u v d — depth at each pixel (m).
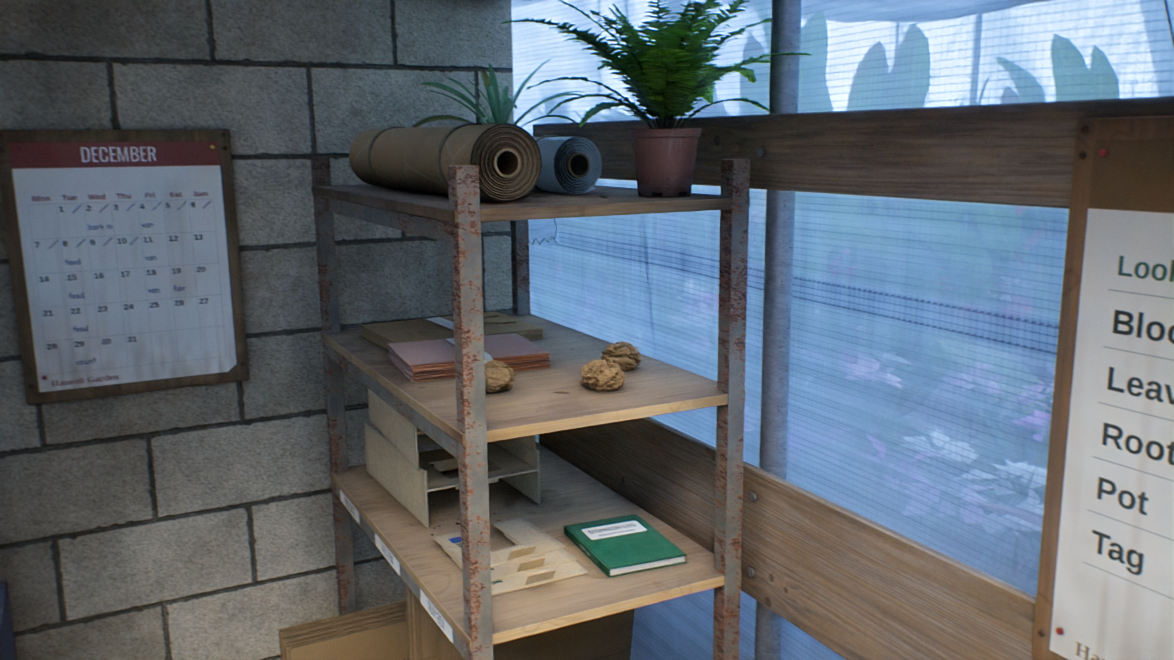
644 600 1.619
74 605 2.184
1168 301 1.025
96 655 2.223
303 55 2.208
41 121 2.000
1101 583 1.126
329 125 2.259
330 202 2.002
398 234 2.376
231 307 2.217
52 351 2.068
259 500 2.331
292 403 2.328
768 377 1.680
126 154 2.069
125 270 2.106
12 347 2.044
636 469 2.086
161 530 2.241
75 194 2.039
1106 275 1.082
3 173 1.977
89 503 2.162
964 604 1.322
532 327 2.091
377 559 2.494
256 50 2.161
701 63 1.630
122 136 2.061
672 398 1.602
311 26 2.205
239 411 2.275
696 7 1.416
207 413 2.243
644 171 1.599
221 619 2.338
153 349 2.157
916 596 1.399
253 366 2.272
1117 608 1.111
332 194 1.968
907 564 1.408
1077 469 1.138
